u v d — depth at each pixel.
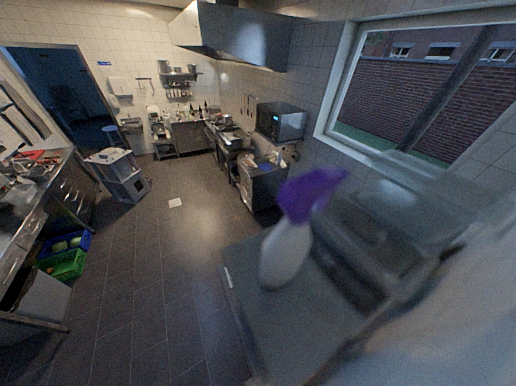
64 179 2.116
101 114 5.852
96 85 3.048
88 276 1.925
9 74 2.546
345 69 1.437
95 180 2.926
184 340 1.538
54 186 1.922
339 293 0.329
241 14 1.379
